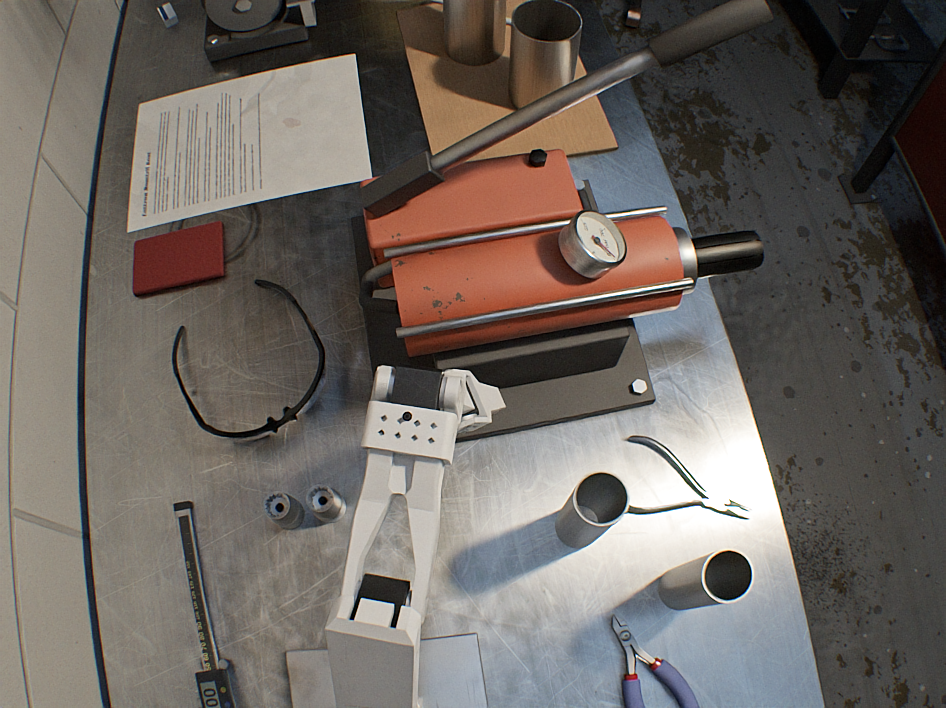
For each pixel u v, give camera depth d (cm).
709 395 70.2
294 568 63.9
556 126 81.8
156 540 64.5
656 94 199.1
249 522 65.4
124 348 71.9
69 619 58.8
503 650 61.3
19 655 48.3
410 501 43.2
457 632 61.9
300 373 70.9
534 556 64.5
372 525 43.0
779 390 165.6
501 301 56.9
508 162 68.3
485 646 61.4
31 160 66.0
